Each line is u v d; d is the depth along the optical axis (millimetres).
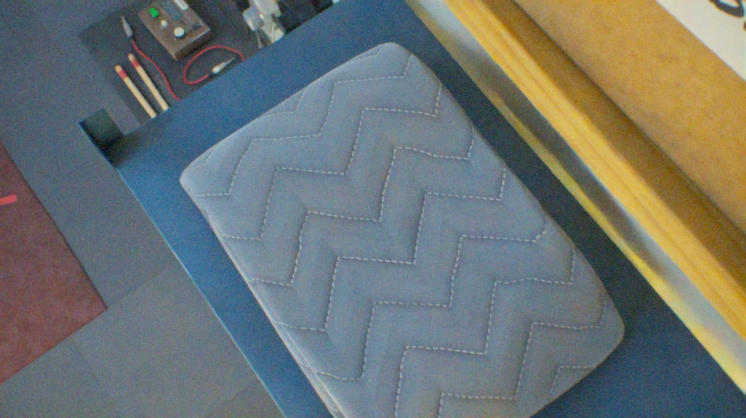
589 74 255
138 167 972
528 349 825
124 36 2025
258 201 839
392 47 935
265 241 834
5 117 2754
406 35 1035
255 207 838
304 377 891
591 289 845
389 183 860
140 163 974
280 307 821
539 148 1021
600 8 228
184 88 1979
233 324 910
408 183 864
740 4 180
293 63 1020
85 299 2544
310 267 837
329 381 799
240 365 2485
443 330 816
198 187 858
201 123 992
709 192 240
